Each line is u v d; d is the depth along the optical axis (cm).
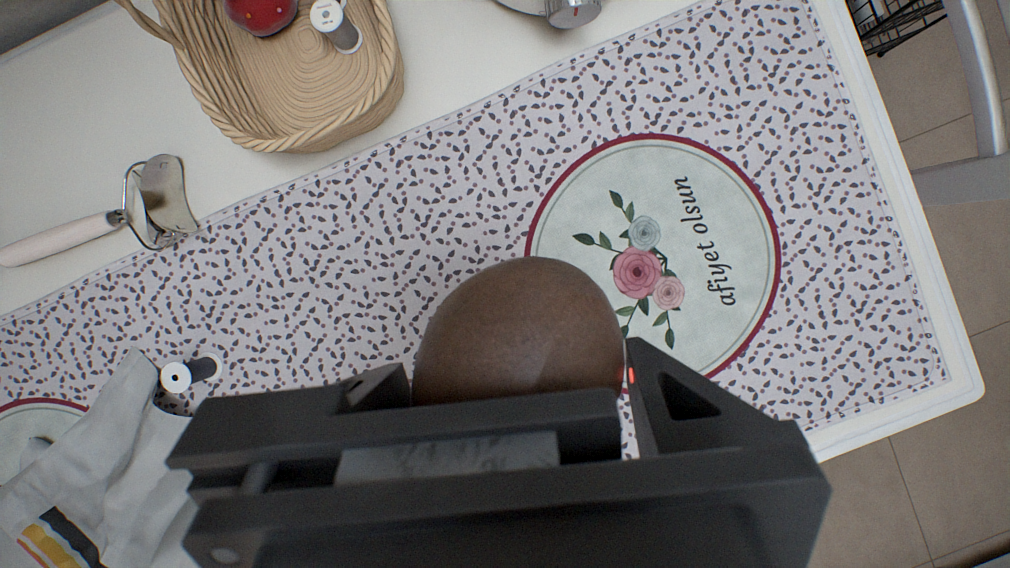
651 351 14.8
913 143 114.9
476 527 8.6
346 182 44.9
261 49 44.1
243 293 45.9
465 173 44.5
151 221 42.7
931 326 43.7
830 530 120.6
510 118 44.1
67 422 47.2
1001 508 118.8
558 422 9.7
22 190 46.2
